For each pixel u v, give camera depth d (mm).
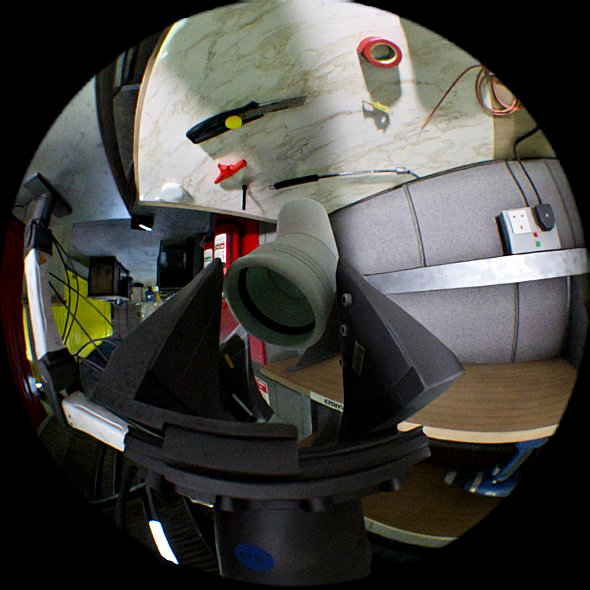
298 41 56
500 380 144
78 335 2559
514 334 171
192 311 62
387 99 133
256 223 919
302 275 74
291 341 104
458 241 278
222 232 918
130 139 580
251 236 952
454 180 255
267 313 123
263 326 115
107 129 86
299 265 78
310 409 591
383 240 425
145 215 1655
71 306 2313
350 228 502
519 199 131
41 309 81
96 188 174
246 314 112
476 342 246
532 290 137
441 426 131
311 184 386
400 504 163
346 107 165
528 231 118
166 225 2078
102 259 2555
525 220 119
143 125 123
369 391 63
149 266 4020
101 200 216
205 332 74
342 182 376
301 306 134
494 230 204
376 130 204
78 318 2726
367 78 104
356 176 349
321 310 78
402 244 386
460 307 282
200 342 68
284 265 73
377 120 181
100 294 2370
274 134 224
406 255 380
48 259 107
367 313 67
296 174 344
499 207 182
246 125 196
